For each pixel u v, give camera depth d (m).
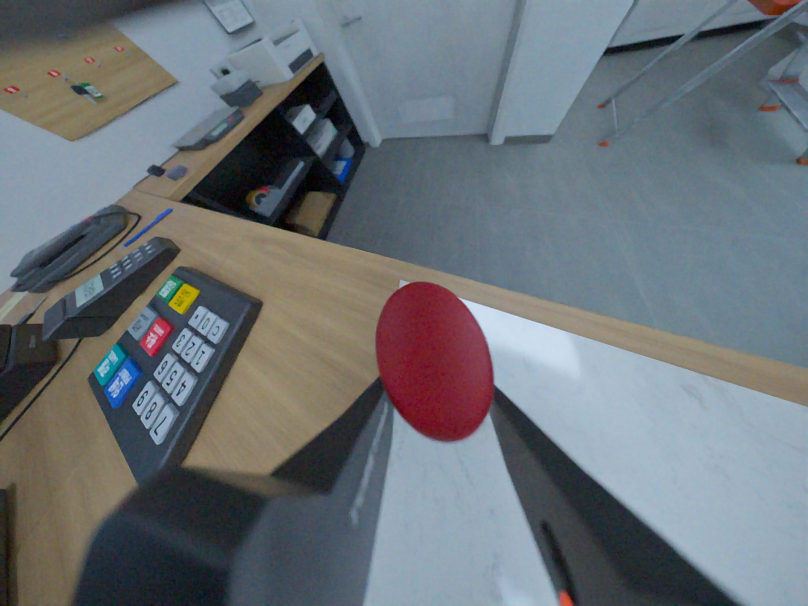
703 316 0.640
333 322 0.206
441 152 1.505
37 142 0.547
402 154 1.640
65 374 0.278
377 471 0.055
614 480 0.107
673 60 1.334
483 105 1.275
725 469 0.100
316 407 0.168
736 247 0.711
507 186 1.151
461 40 1.010
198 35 0.864
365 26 1.088
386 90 1.397
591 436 0.117
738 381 0.114
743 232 0.728
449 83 1.219
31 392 0.278
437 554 0.110
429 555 0.111
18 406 0.270
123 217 0.541
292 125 0.987
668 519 0.097
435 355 0.062
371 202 1.418
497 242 0.980
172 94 0.798
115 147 0.672
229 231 0.363
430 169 1.432
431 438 0.053
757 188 0.792
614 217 0.887
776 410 0.105
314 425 0.161
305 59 1.034
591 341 0.140
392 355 0.066
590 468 0.111
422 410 0.056
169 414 0.176
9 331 0.306
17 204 0.527
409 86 1.317
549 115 1.102
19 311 0.428
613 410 0.120
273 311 0.236
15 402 0.268
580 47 0.822
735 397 0.111
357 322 0.199
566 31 0.794
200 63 0.877
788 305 0.602
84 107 0.605
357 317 0.202
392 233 1.204
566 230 0.916
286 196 1.025
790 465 0.096
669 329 0.646
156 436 0.168
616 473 0.108
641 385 0.123
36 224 0.552
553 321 0.154
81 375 0.268
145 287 0.340
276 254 0.290
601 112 1.261
